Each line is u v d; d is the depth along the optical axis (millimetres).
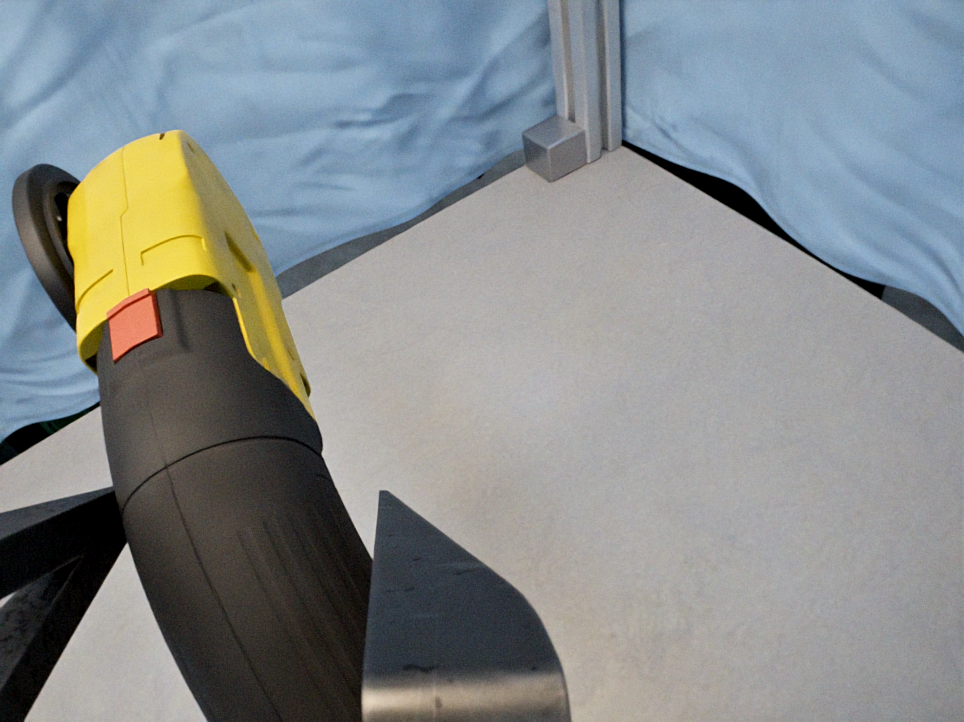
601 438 451
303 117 520
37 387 501
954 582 358
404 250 594
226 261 172
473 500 436
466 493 440
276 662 116
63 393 513
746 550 390
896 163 432
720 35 511
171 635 122
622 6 560
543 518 421
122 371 139
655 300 519
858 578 369
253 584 119
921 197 438
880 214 462
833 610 361
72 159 443
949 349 454
